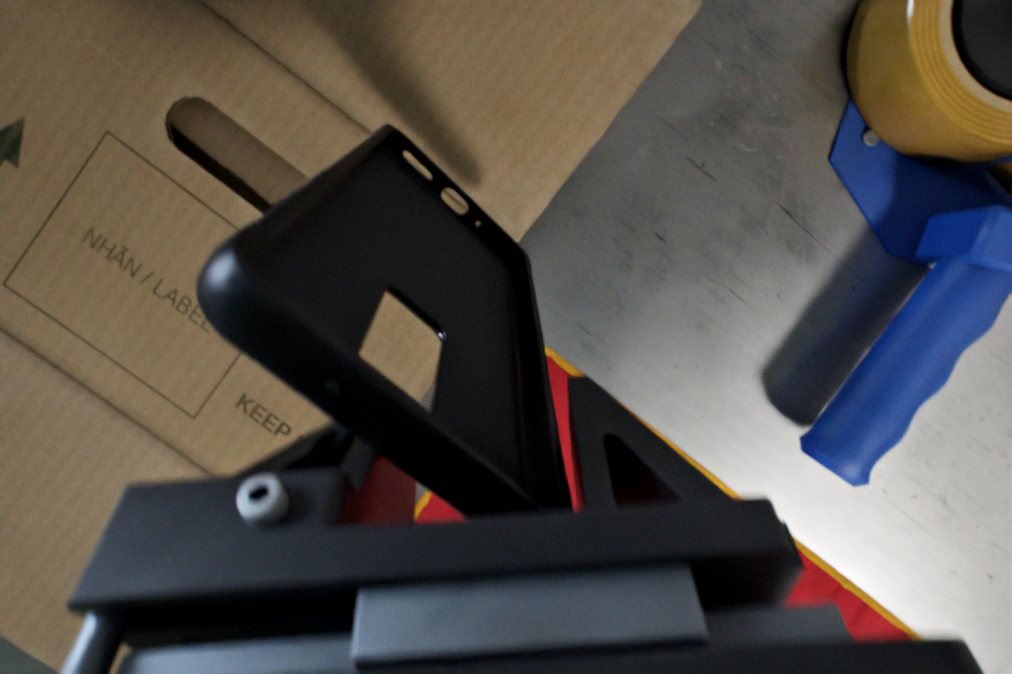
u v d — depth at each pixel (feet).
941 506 1.047
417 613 0.232
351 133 0.961
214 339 1.001
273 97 0.952
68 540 1.051
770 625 0.235
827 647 0.205
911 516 1.050
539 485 0.431
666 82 0.987
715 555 0.233
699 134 0.994
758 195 1.002
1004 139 0.820
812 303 1.017
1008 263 0.854
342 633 0.273
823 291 1.015
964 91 0.815
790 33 0.974
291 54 0.945
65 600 1.067
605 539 0.239
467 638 0.224
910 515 1.050
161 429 1.024
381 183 0.678
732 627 0.236
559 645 0.220
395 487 0.367
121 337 1.000
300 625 0.265
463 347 0.529
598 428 0.382
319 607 0.262
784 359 1.029
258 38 0.943
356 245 0.505
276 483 0.260
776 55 0.978
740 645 0.207
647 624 0.222
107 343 1.002
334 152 0.964
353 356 0.315
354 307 0.427
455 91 0.954
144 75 0.946
